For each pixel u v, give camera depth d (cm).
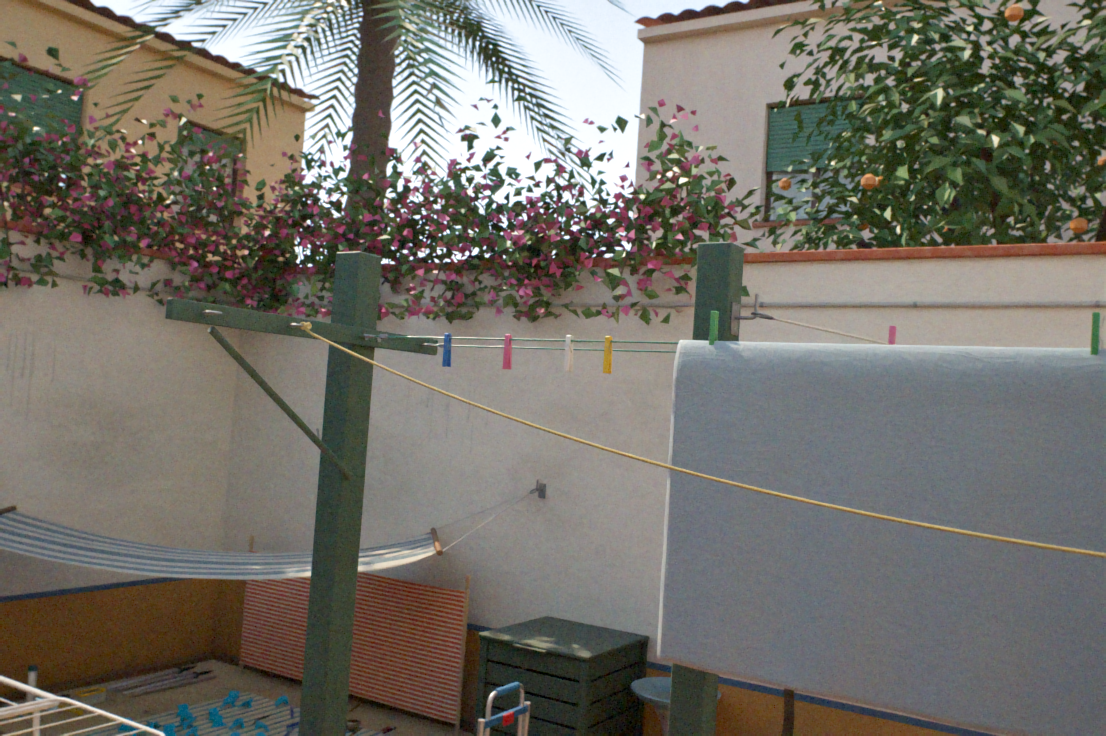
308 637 231.8
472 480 492.6
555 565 463.6
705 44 1018.8
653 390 443.4
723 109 1002.7
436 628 475.8
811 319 407.6
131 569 407.7
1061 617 148.6
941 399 159.5
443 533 499.6
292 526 556.1
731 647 174.7
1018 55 527.1
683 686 213.4
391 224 481.8
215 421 577.9
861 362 167.0
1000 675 152.2
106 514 520.8
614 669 411.1
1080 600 147.3
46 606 494.6
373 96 1022.2
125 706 478.1
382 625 493.8
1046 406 151.6
